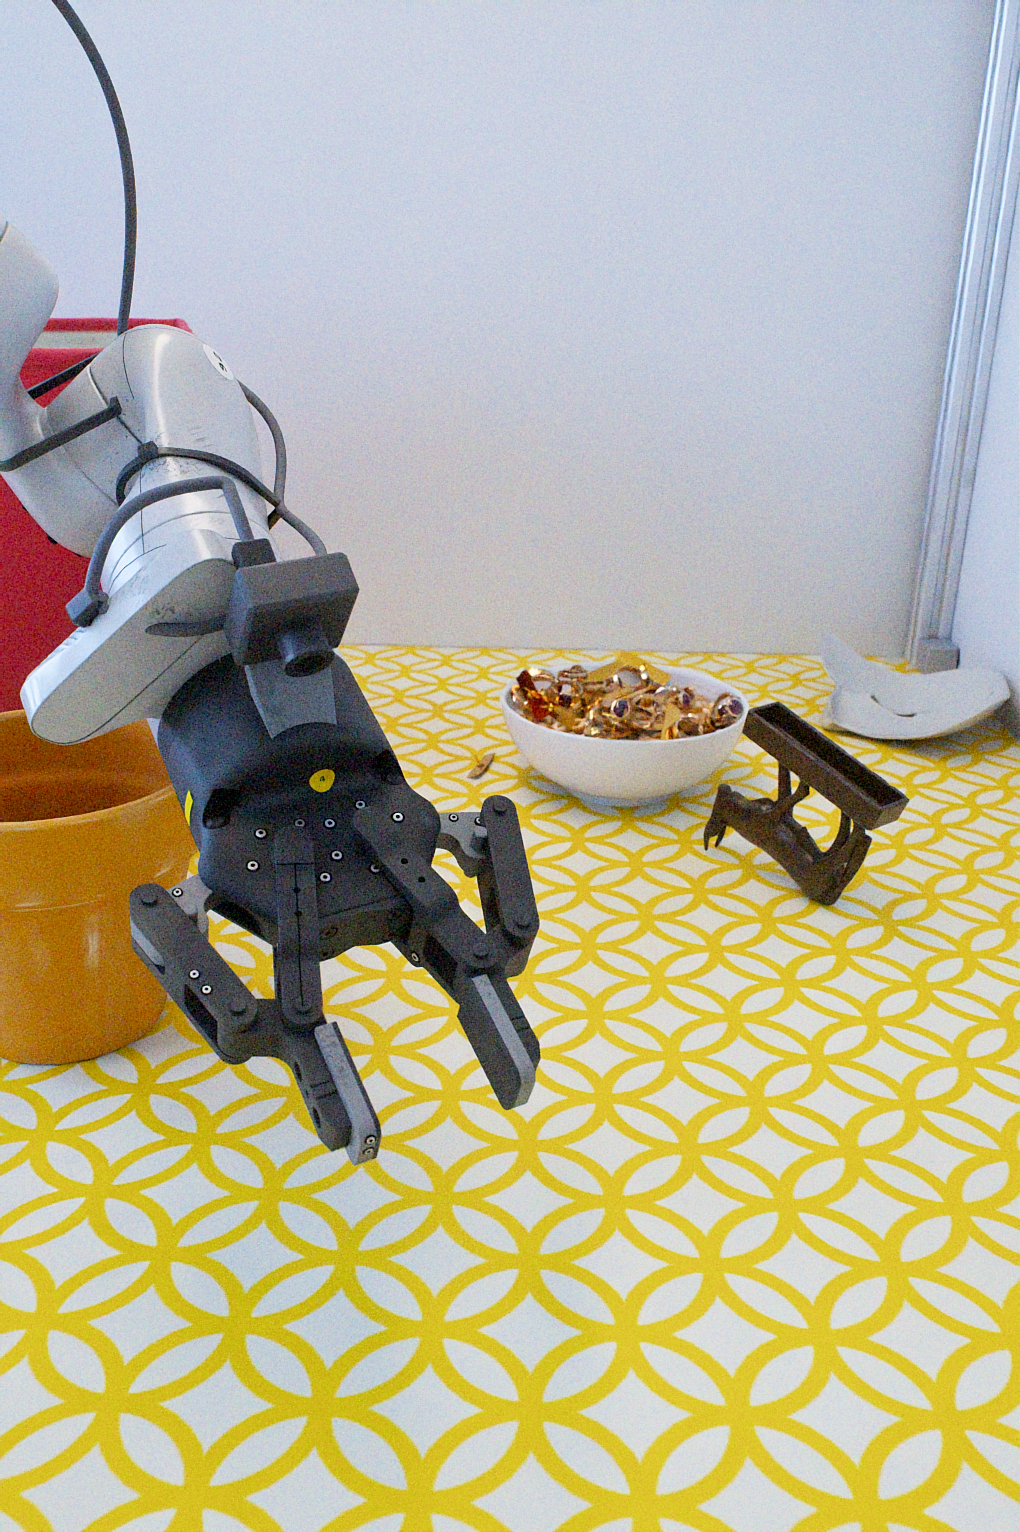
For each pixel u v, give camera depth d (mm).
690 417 1121
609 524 1156
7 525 738
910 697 1070
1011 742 999
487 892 454
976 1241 498
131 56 1023
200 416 533
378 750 456
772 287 1083
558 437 1128
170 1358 439
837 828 846
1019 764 957
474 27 1014
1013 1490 399
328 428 1126
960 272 1068
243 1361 438
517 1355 443
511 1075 399
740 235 1068
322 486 1145
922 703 1057
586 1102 573
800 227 1066
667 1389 431
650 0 1007
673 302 1087
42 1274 472
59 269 1080
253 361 1106
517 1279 475
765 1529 385
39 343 951
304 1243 490
